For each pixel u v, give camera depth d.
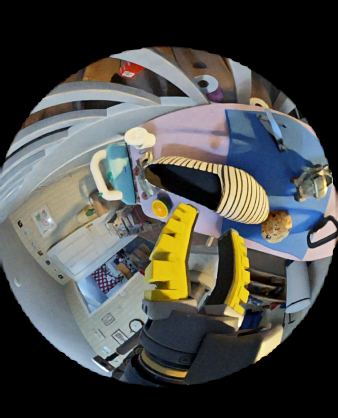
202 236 1.394
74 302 0.919
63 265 1.125
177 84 0.078
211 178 0.177
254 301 0.656
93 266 1.697
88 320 0.723
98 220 1.689
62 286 1.093
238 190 0.119
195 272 0.399
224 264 0.070
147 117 0.232
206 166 0.148
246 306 0.786
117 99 0.100
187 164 0.154
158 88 0.149
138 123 0.270
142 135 0.180
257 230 0.174
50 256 0.910
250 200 0.119
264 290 0.721
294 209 0.095
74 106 0.129
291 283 0.362
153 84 0.141
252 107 0.061
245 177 0.119
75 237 1.339
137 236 2.739
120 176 0.324
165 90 0.151
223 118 0.111
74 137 0.180
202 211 0.249
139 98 0.118
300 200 0.067
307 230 0.073
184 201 0.267
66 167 0.501
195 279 0.366
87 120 0.133
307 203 0.064
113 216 1.459
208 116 0.124
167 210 0.278
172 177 0.228
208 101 0.140
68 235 1.238
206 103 0.143
